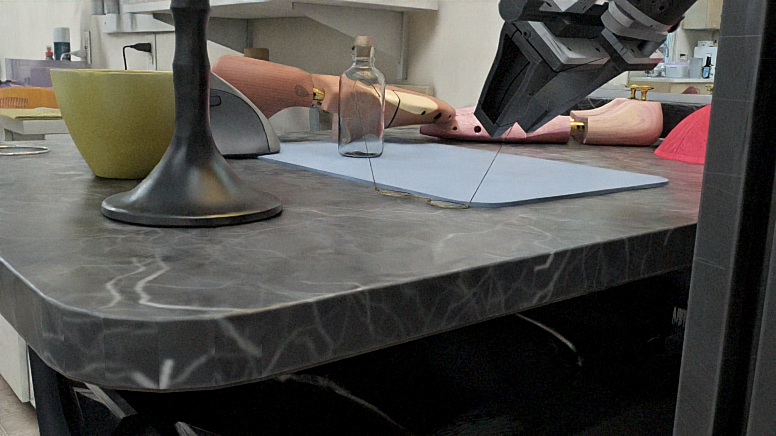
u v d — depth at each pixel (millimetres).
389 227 388
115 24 2479
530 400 667
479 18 1262
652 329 643
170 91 489
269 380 813
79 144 502
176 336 244
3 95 1859
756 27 104
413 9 1321
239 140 635
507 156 693
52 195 443
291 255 325
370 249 340
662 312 690
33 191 454
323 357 274
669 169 662
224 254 323
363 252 334
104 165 502
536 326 664
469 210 441
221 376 251
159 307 252
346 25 1319
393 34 1388
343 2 1220
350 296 277
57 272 288
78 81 474
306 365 271
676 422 125
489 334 719
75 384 520
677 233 418
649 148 842
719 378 113
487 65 1259
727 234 111
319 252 332
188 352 246
